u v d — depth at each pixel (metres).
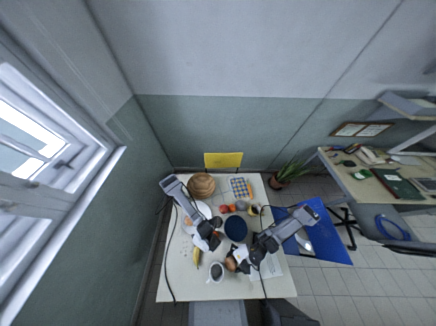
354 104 0.946
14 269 0.404
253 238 0.752
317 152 1.324
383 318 1.016
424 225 1.472
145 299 1.063
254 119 1.080
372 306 1.057
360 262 1.243
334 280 1.157
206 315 0.737
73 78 0.515
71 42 0.505
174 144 1.387
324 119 1.068
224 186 0.978
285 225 0.573
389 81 0.807
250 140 1.311
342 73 0.772
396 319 1.014
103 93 0.656
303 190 1.739
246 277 0.645
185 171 1.913
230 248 0.658
